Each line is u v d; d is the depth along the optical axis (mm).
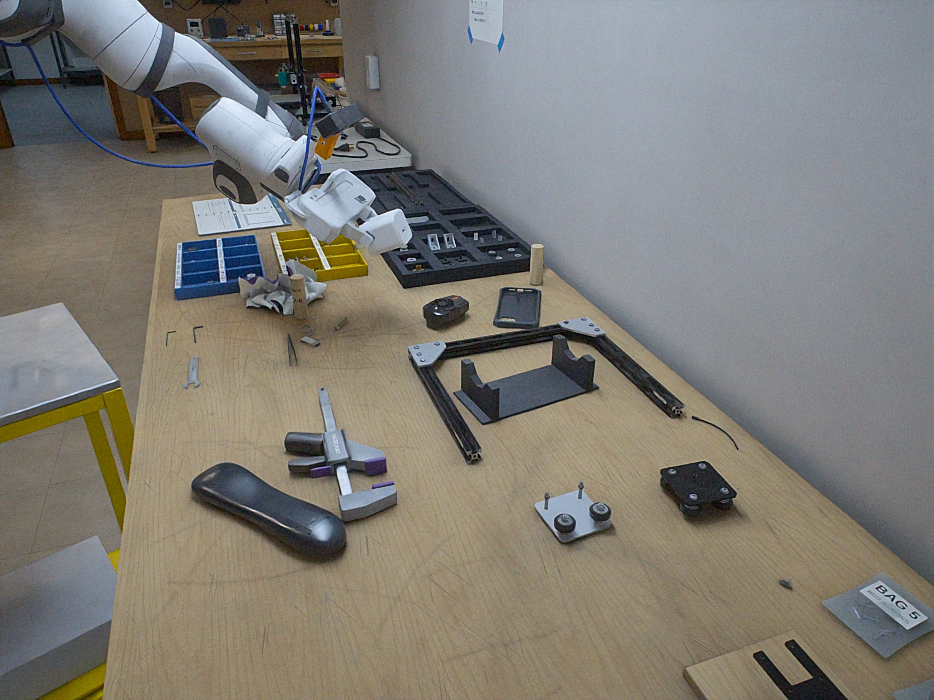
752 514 774
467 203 1736
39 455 2276
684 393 996
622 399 982
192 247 1487
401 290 1318
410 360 1068
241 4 6372
